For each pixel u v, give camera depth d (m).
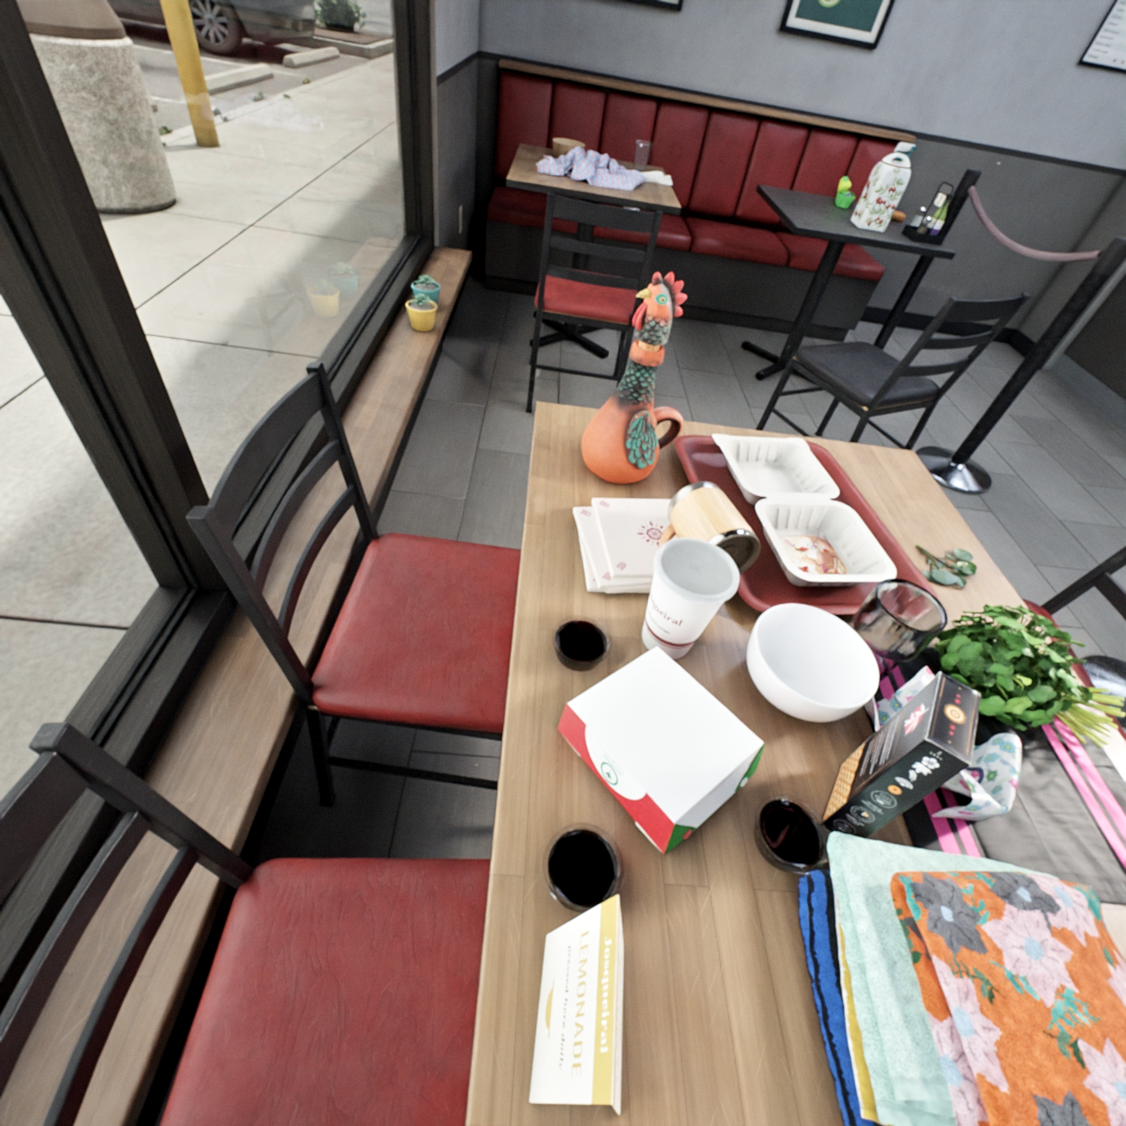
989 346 3.814
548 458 0.944
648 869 0.518
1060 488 2.608
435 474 2.047
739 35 2.824
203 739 0.828
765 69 2.913
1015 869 0.539
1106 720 0.659
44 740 0.450
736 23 2.793
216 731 0.839
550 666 0.657
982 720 0.688
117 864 0.525
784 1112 0.414
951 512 1.000
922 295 3.689
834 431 2.690
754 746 0.552
